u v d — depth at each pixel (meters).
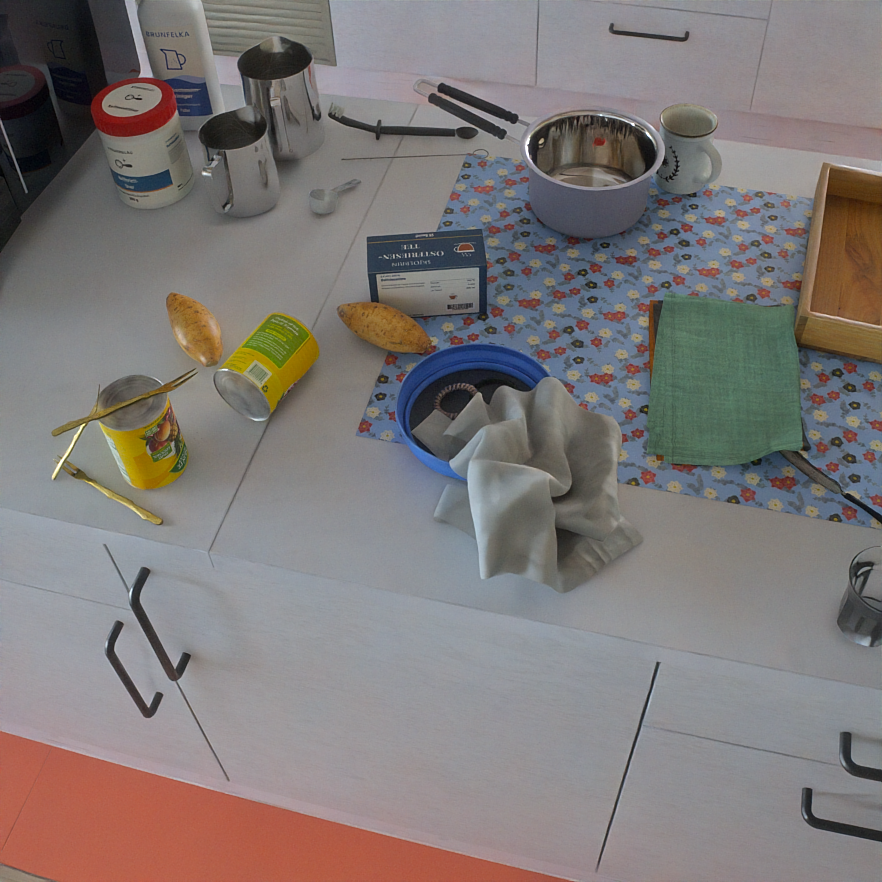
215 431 1.152
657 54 2.712
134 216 1.406
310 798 1.605
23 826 1.778
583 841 1.436
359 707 1.269
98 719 1.586
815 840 1.231
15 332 1.271
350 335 1.238
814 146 2.824
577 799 1.319
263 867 1.719
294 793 1.607
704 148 1.309
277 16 2.941
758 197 1.368
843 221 1.313
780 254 1.294
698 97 2.776
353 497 1.085
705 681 0.998
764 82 2.689
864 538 1.021
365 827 1.747
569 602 0.993
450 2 2.756
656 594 0.993
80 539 1.118
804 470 1.068
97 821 1.780
